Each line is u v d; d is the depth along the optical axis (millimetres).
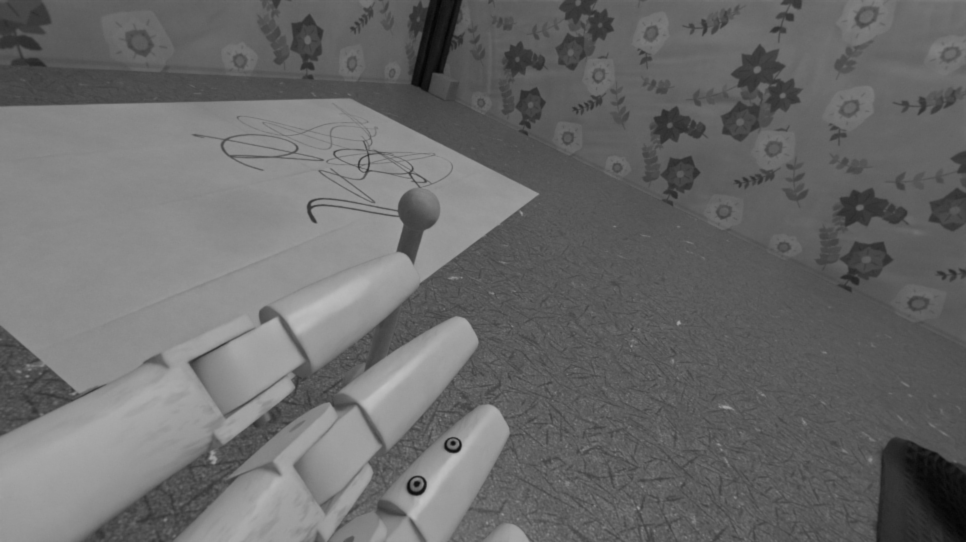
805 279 566
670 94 607
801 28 518
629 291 351
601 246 414
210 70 442
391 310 80
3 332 150
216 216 246
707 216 641
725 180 613
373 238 284
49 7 317
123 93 339
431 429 176
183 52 411
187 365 51
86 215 211
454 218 353
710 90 583
